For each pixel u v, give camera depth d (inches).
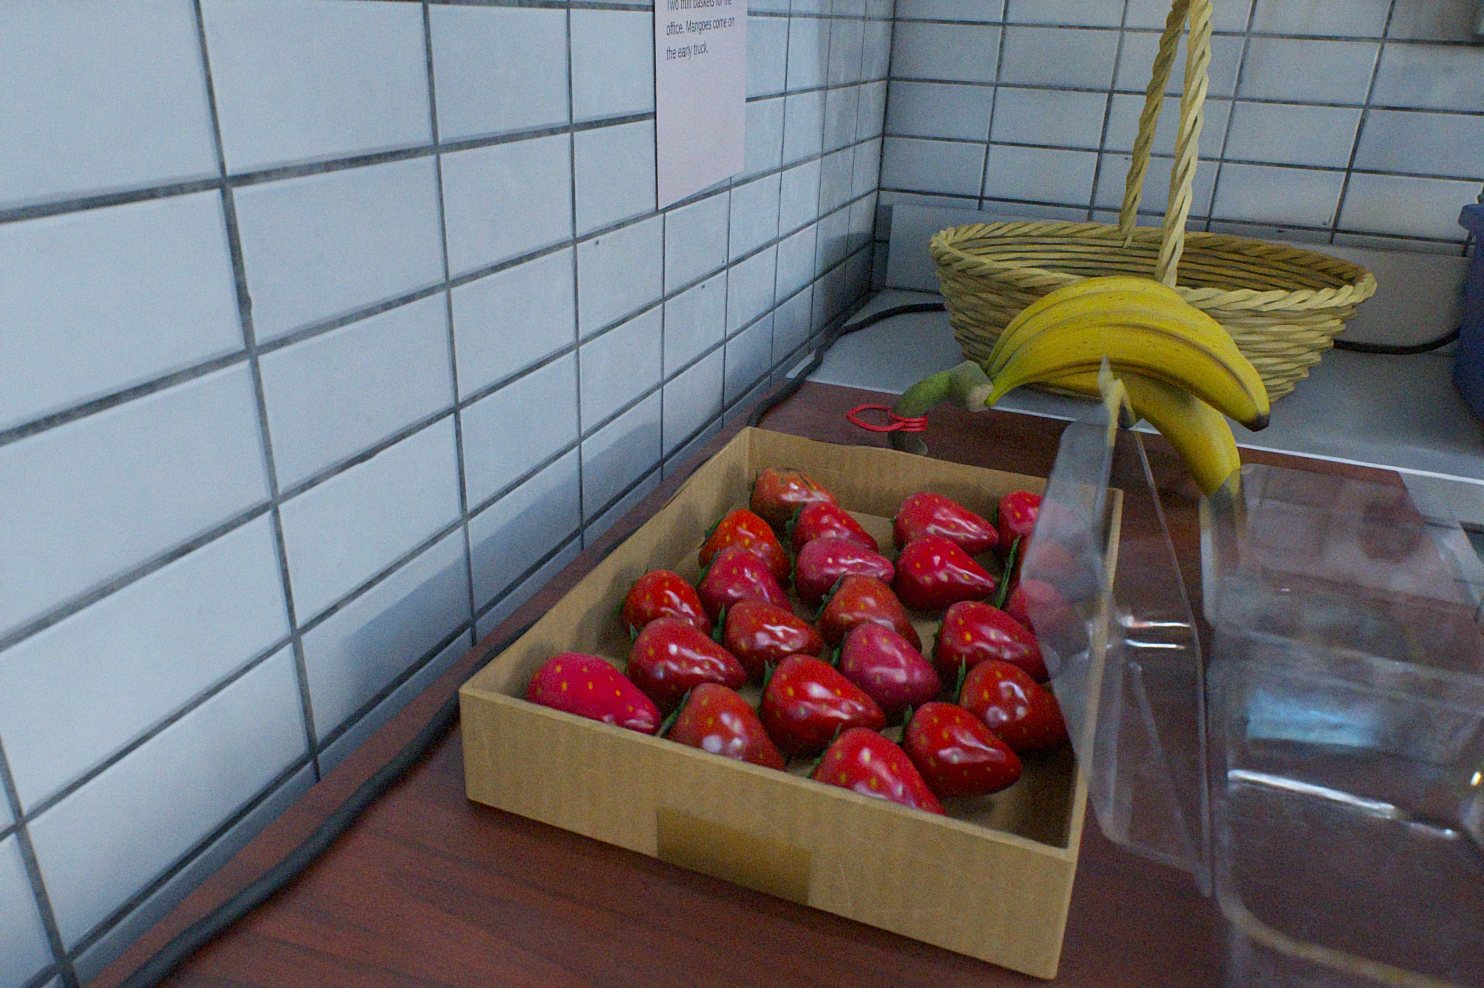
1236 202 36.33
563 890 12.37
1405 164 34.21
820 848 11.83
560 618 15.06
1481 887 12.98
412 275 15.18
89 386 10.69
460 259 16.20
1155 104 32.16
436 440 16.45
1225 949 11.95
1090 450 25.94
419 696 15.71
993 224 34.10
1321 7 33.46
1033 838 13.02
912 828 11.27
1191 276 34.14
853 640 14.83
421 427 16.03
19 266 9.80
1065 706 15.57
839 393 29.15
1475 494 25.28
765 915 12.14
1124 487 23.92
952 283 30.32
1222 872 13.05
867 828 11.49
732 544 17.71
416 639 16.91
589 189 19.56
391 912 11.97
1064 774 14.15
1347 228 35.45
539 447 19.52
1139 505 23.04
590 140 19.27
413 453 15.96
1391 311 35.20
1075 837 11.05
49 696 10.89
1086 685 14.94
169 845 12.79
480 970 11.30
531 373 18.78
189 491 12.12
